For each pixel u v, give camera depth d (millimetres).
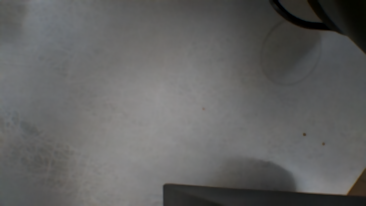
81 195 247
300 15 242
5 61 202
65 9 201
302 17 243
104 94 225
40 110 218
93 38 211
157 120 242
